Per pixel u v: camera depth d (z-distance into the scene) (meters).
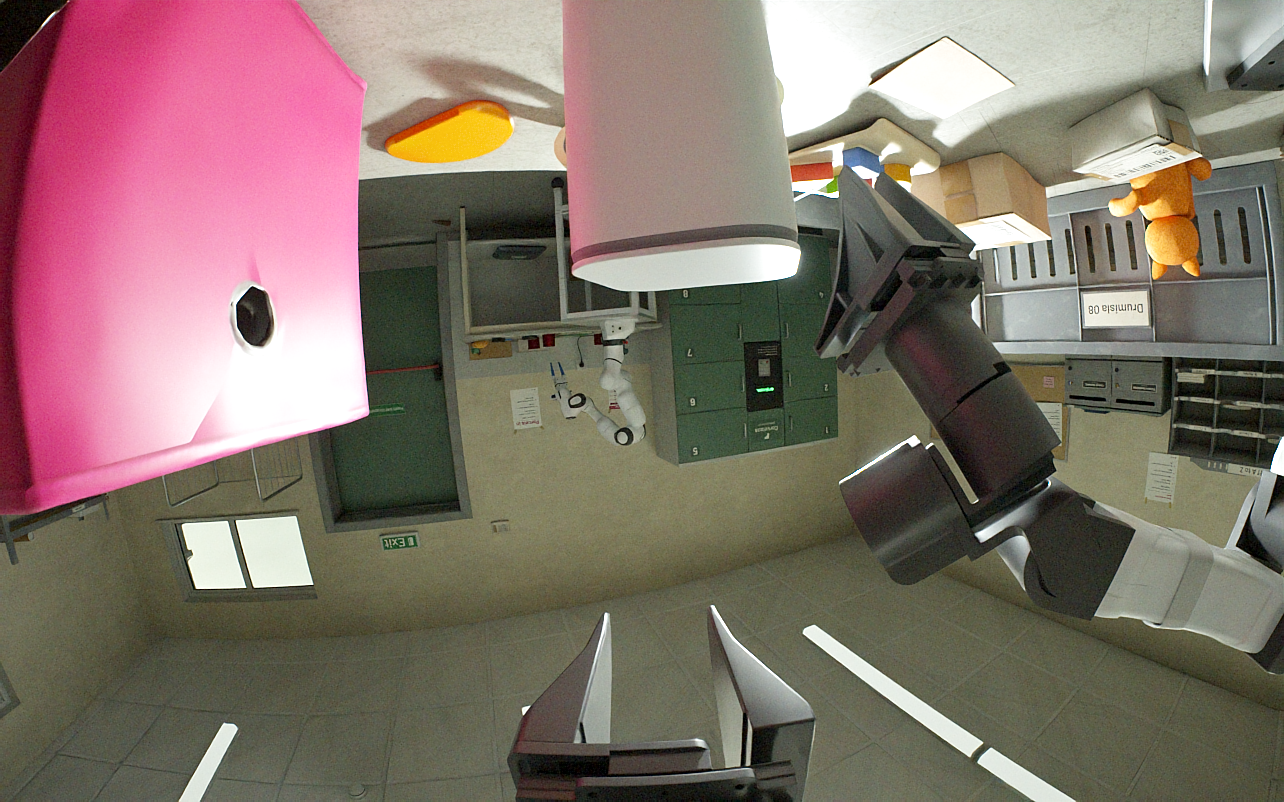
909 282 0.210
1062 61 0.232
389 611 3.147
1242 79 0.122
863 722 2.003
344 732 1.987
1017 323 0.691
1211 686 1.076
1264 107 0.144
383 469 3.267
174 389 0.127
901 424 3.849
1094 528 0.164
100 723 1.265
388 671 2.650
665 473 3.800
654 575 3.846
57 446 0.070
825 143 0.469
